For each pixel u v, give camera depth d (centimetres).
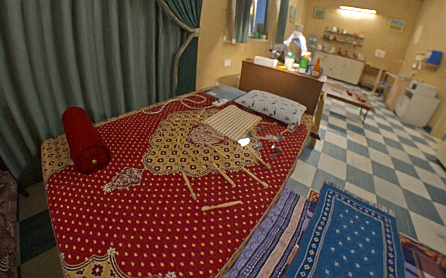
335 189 106.5
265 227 85.9
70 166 72.7
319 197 101.9
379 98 337.0
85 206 54.9
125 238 46.5
